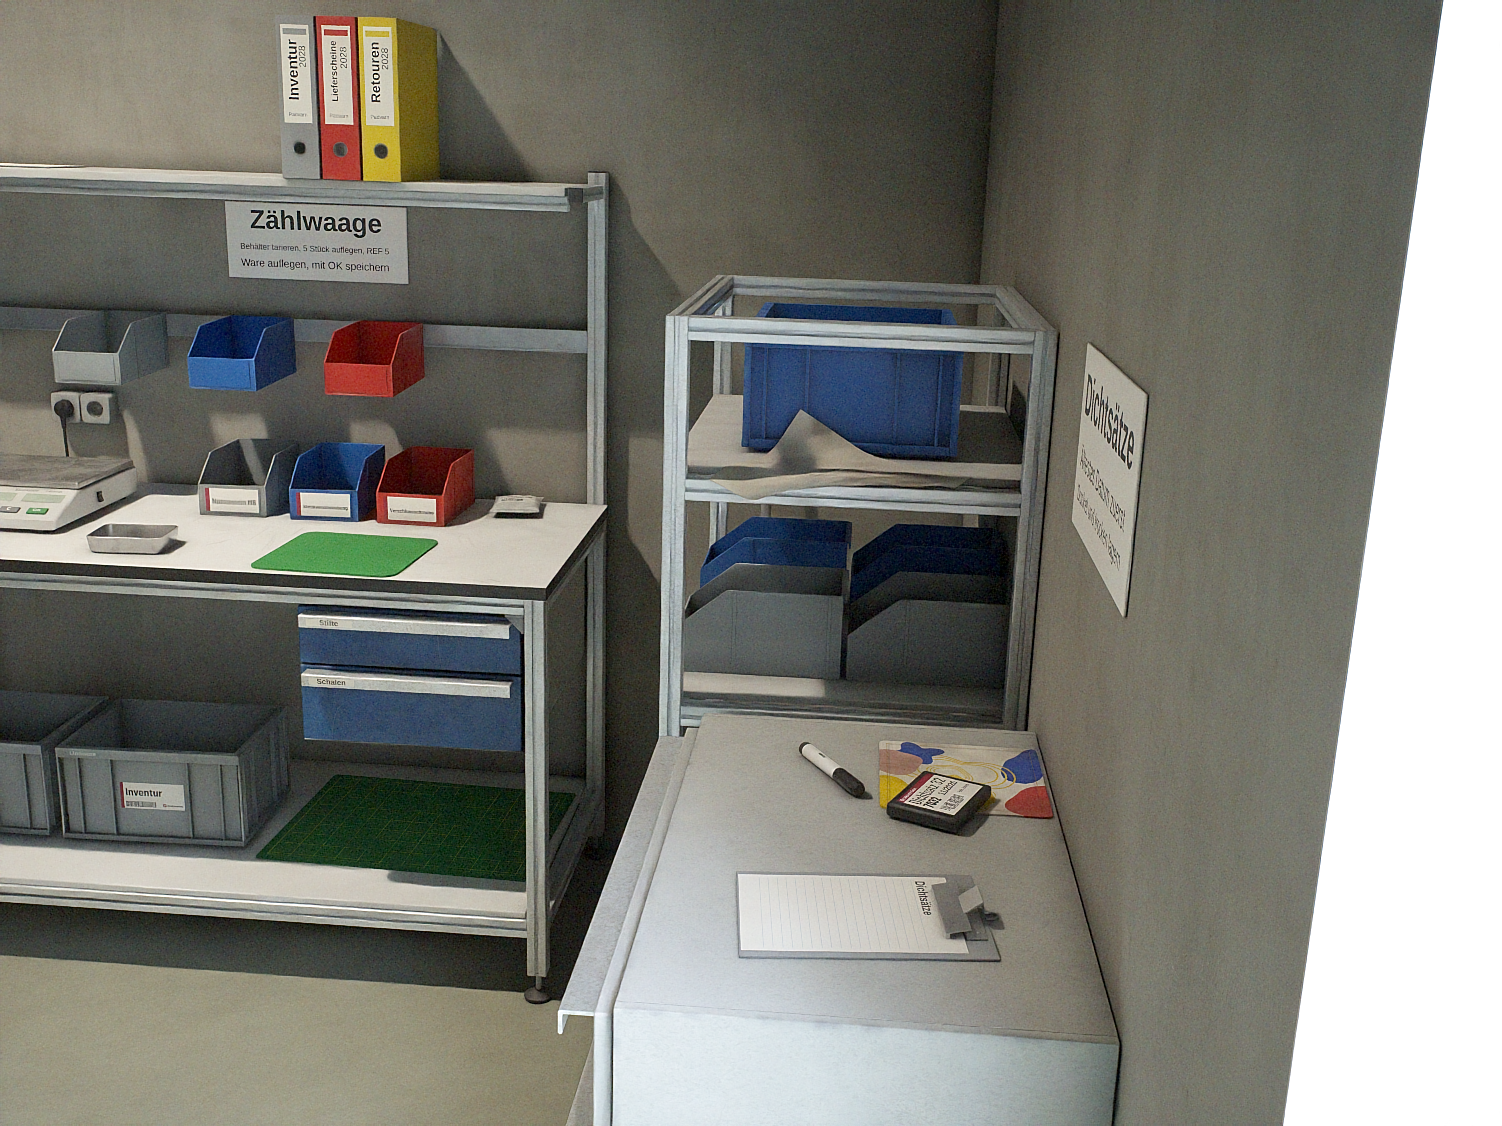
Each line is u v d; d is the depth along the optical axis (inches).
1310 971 30.51
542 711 115.00
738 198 130.69
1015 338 74.81
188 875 123.94
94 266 136.72
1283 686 33.22
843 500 77.62
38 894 123.18
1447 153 26.30
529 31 128.46
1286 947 32.02
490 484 139.11
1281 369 34.67
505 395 136.83
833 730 75.16
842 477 77.03
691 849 62.00
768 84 128.05
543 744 115.71
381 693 115.96
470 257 133.84
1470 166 26.32
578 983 53.62
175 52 131.23
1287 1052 31.58
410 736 116.71
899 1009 50.94
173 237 135.46
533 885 118.90
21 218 136.10
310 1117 106.45
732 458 80.97
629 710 143.82
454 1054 114.30
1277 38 36.49
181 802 128.14
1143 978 46.64
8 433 141.50
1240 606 37.25
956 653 83.63
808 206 130.41
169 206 134.76
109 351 136.75
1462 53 25.87
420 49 124.48
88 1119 105.46
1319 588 31.01
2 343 139.27
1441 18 25.75
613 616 141.50
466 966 126.46
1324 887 30.02
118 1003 119.50
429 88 127.52
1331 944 30.32
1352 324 29.76
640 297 133.57
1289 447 33.70
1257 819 34.76
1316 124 32.89
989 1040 49.68
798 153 129.33
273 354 130.50
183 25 130.58
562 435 137.37
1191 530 43.13
